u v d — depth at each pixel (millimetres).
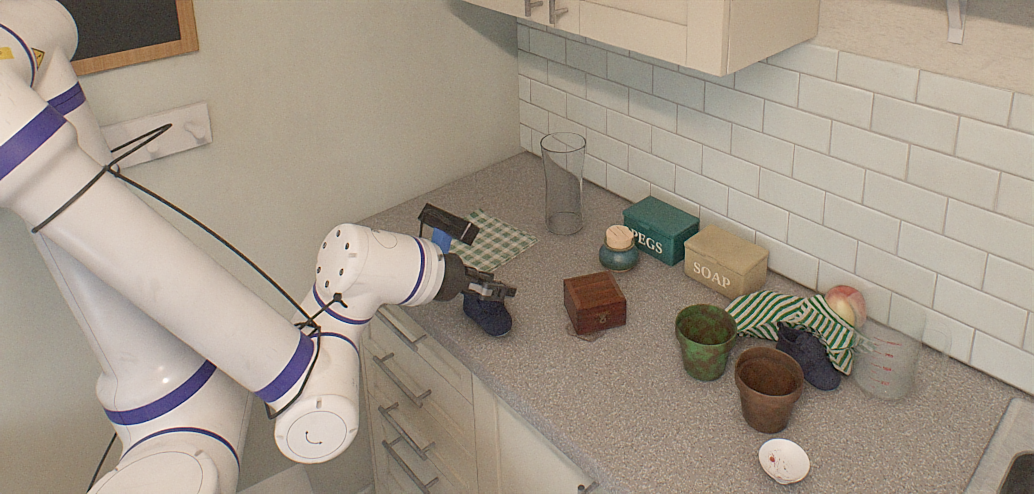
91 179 763
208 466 870
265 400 866
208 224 1503
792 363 1168
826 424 1145
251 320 845
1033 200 1136
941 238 1257
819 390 1215
